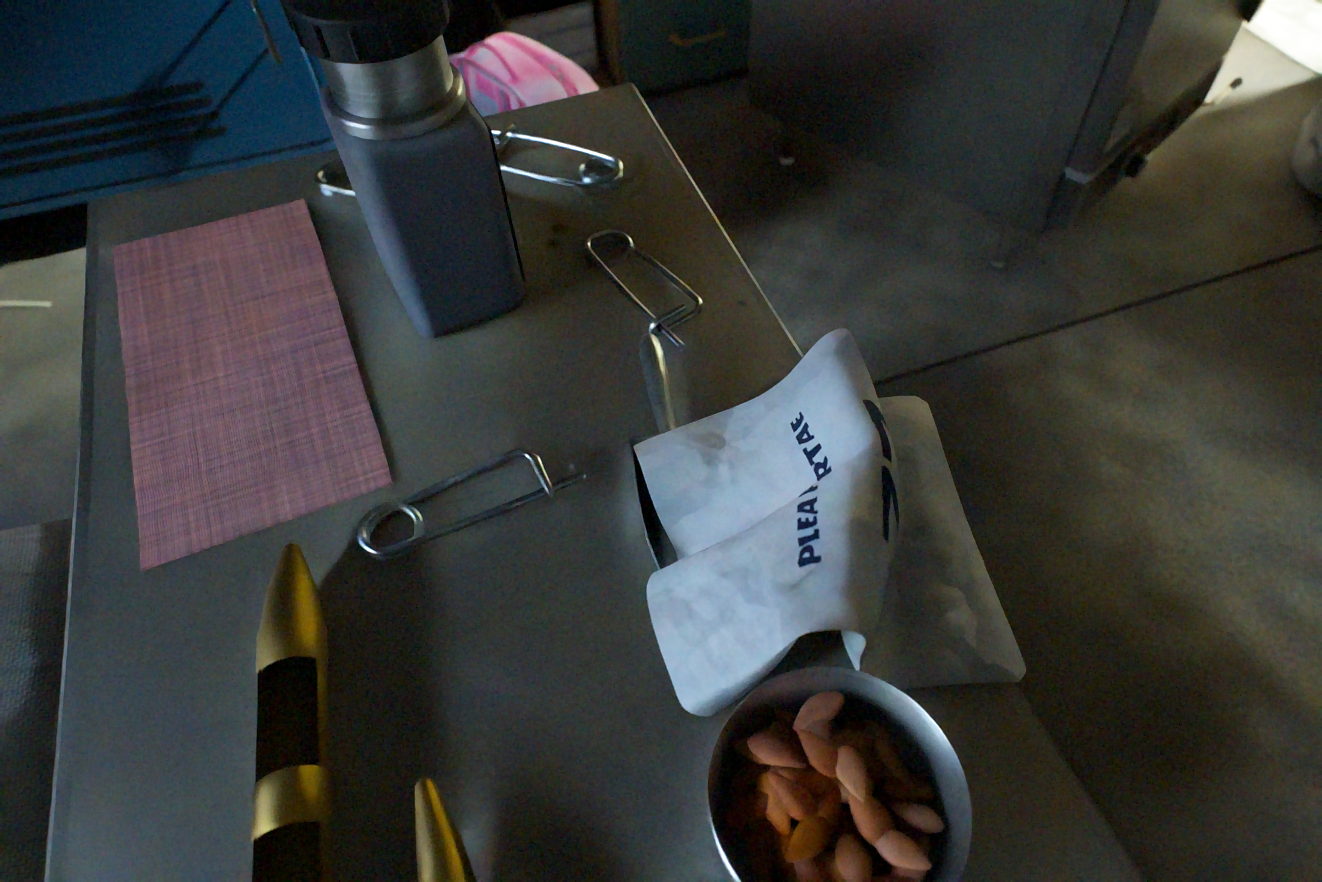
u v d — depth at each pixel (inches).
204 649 17.62
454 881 13.91
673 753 15.92
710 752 15.90
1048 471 57.22
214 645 17.66
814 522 15.30
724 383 21.19
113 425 21.25
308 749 16.24
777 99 73.56
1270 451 57.44
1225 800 45.09
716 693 15.48
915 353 63.90
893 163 69.04
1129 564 53.01
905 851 13.75
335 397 21.35
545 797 15.58
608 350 22.04
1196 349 62.87
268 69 68.39
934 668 16.40
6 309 70.82
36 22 61.90
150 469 20.27
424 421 20.90
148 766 16.31
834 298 67.74
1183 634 50.30
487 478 19.80
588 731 16.23
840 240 71.75
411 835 15.33
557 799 15.55
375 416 21.06
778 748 14.58
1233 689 48.37
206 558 18.89
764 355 21.69
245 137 71.44
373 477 19.84
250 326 22.96
